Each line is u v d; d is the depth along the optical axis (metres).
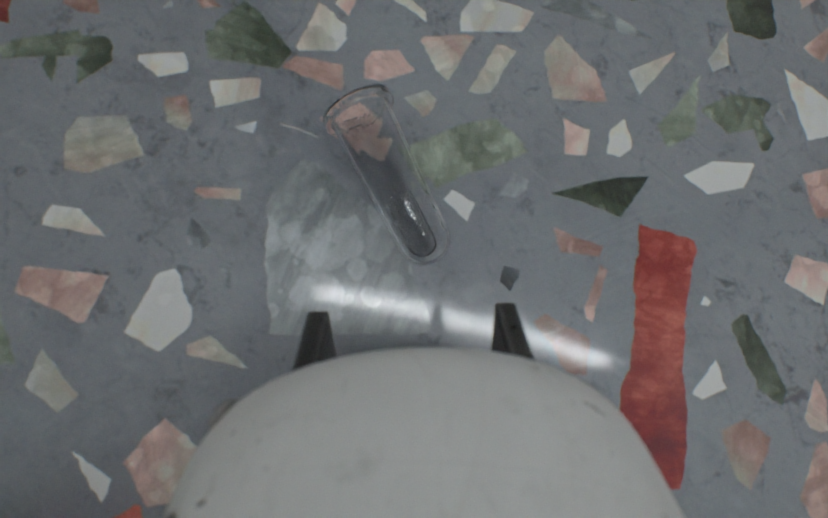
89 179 0.144
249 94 0.152
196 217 0.146
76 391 0.137
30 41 0.147
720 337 0.159
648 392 0.154
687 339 0.157
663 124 0.165
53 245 0.141
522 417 0.053
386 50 0.158
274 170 0.150
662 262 0.160
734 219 0.164
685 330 0.158
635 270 0.158
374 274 0.149
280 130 0.152
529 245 0.156
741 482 0.154
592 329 0.155
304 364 0.081
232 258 0.146
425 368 0.059
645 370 0.155
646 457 0.059
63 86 0.146
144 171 0.146
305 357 0.082
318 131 0.153
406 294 0.150
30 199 0.142
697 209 0.163
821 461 0.157
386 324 0.148
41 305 0.139
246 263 0.146
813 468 0.157
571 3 0.167
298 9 0.157
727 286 0.161
